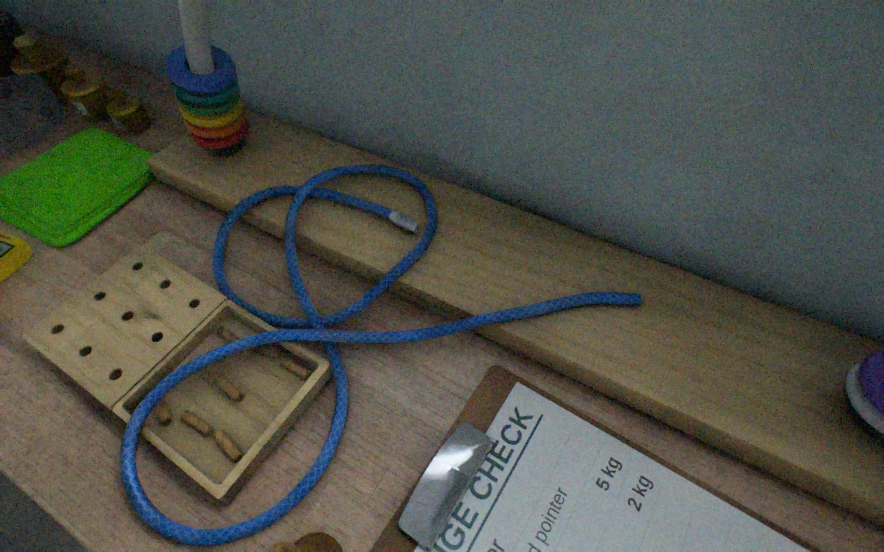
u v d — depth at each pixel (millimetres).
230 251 526
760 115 363
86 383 407
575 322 424
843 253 404
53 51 697
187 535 342
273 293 489
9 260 505
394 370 432
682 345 406
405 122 564
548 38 405
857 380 354
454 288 450
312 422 404
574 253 473
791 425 362
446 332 427
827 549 337
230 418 400
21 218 557
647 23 358
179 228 550
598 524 346
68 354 425
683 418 375
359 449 389
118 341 432
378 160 570
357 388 422
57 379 434
